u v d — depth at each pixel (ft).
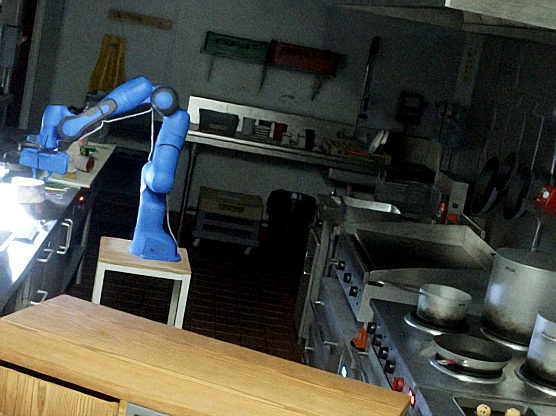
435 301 11.896
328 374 8.937
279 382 8.518
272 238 26.207
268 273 25.159
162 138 13.988
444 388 10.009
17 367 8.697
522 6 8.933
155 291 21.856
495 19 17.092
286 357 19.261
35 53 23.915
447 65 27.781
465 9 8.910
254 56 25.777
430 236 16.993
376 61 27.651
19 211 13.842
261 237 28.447
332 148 25.934
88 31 27.055
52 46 26.287
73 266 19.585
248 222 26.588
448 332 11.872
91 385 7.896
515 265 11.779
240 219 26.780
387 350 11.728
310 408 8.073
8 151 16.692
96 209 25.437
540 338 10.629
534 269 11.653
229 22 27.220
